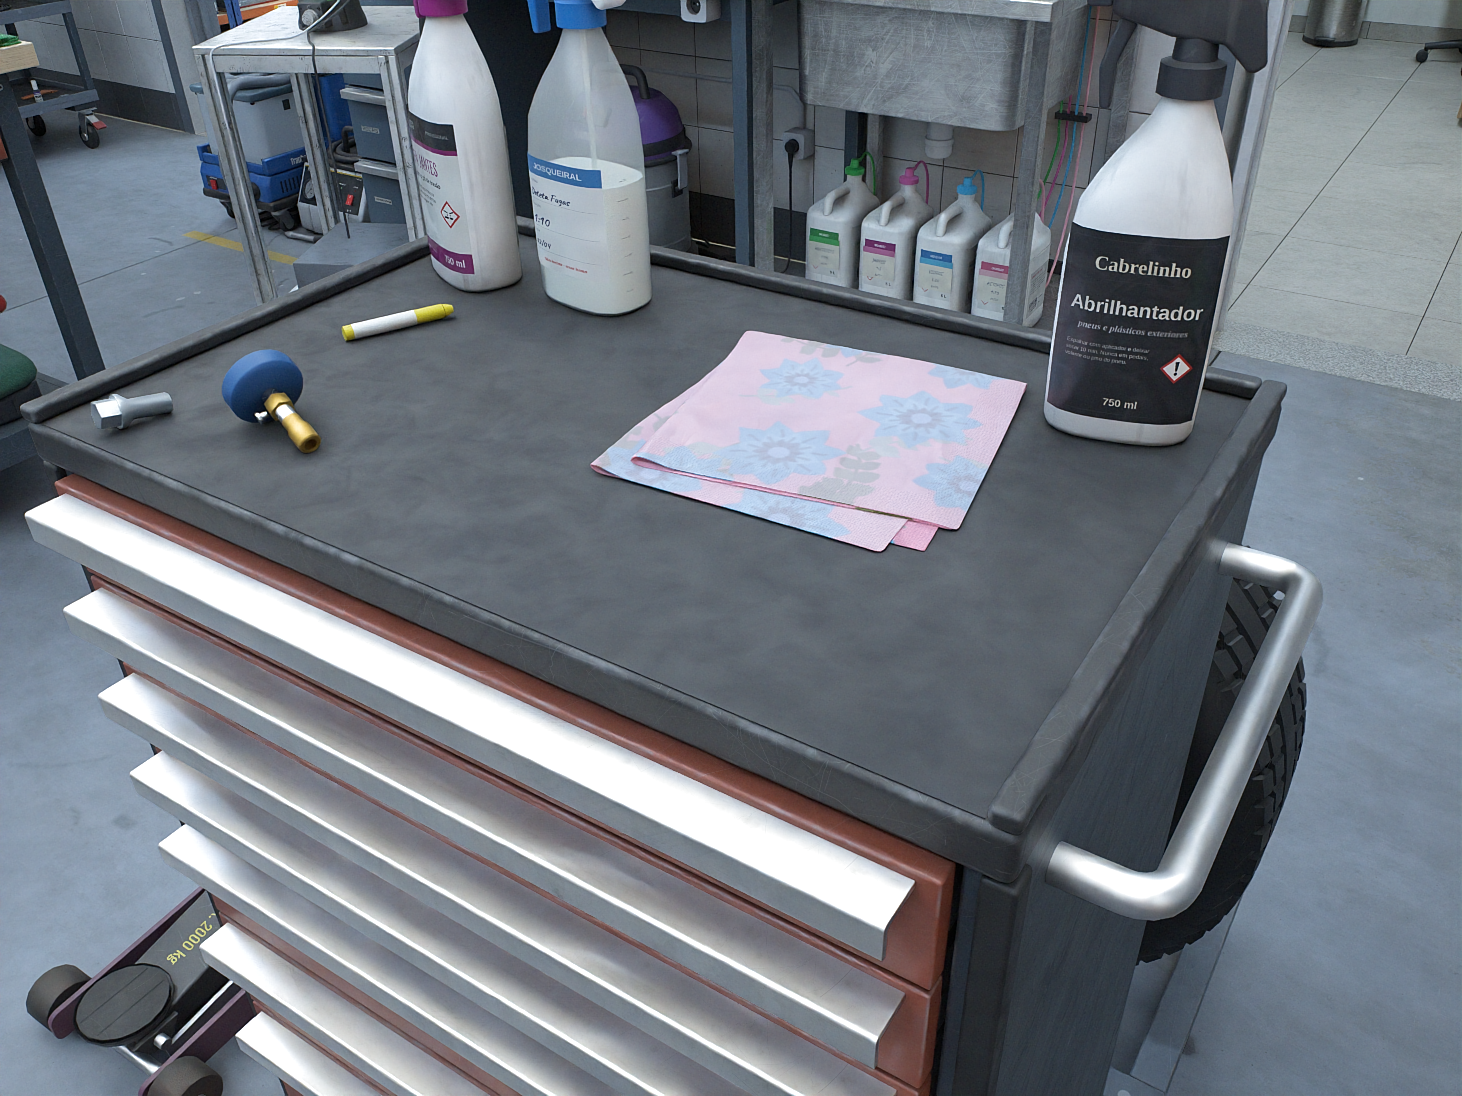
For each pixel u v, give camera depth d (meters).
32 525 0.802
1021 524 0.694
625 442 0.768
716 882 0.619
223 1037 1.496
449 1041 0.836
